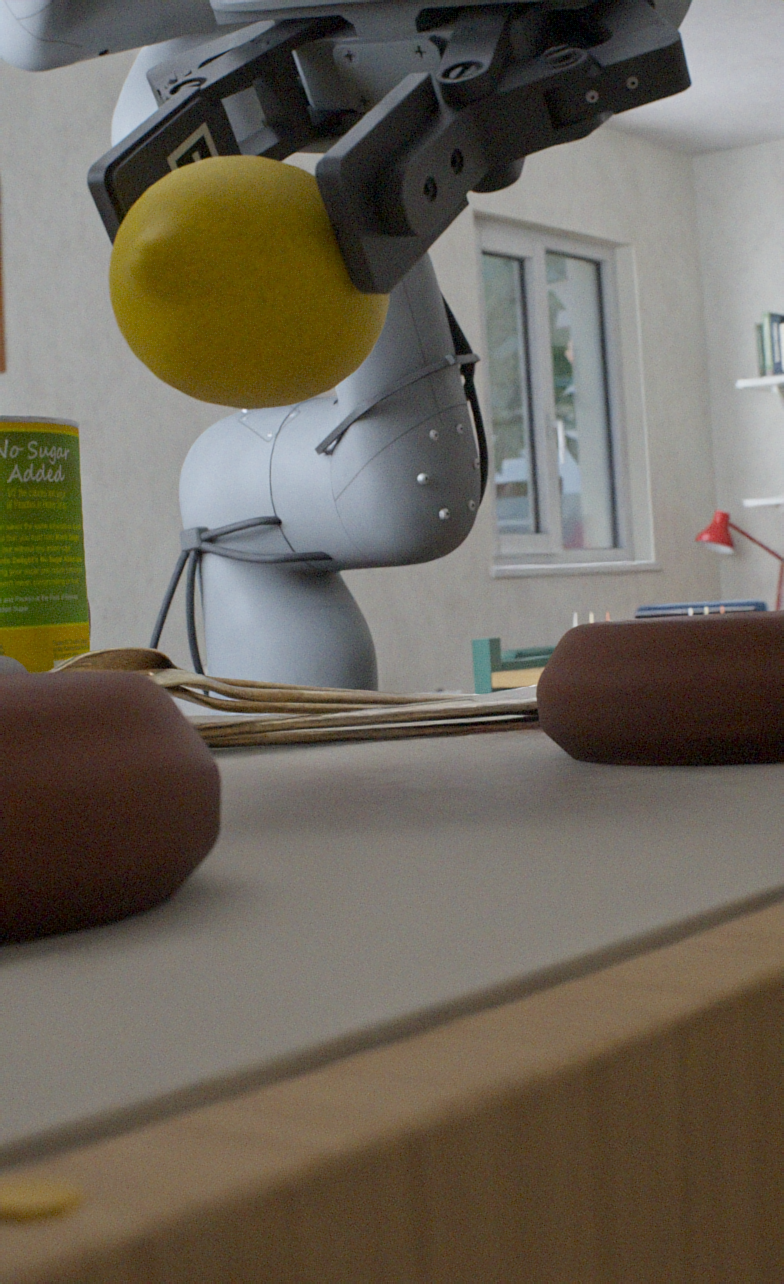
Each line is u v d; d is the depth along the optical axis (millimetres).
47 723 224
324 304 362
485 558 5287
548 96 378
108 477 4159
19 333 3961
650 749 398
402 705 528
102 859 223
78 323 4098
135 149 387
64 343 4064
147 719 240
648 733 395
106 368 4163
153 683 255
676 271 6220
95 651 492
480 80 370
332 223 359
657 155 6157
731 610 4991
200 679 495
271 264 353
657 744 396
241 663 973
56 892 219
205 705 516
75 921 226
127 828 227
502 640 5339
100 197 384
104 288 4163
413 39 408
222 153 410
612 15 395
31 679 251
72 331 4083
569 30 472
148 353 365
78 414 4092
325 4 407
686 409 6231
